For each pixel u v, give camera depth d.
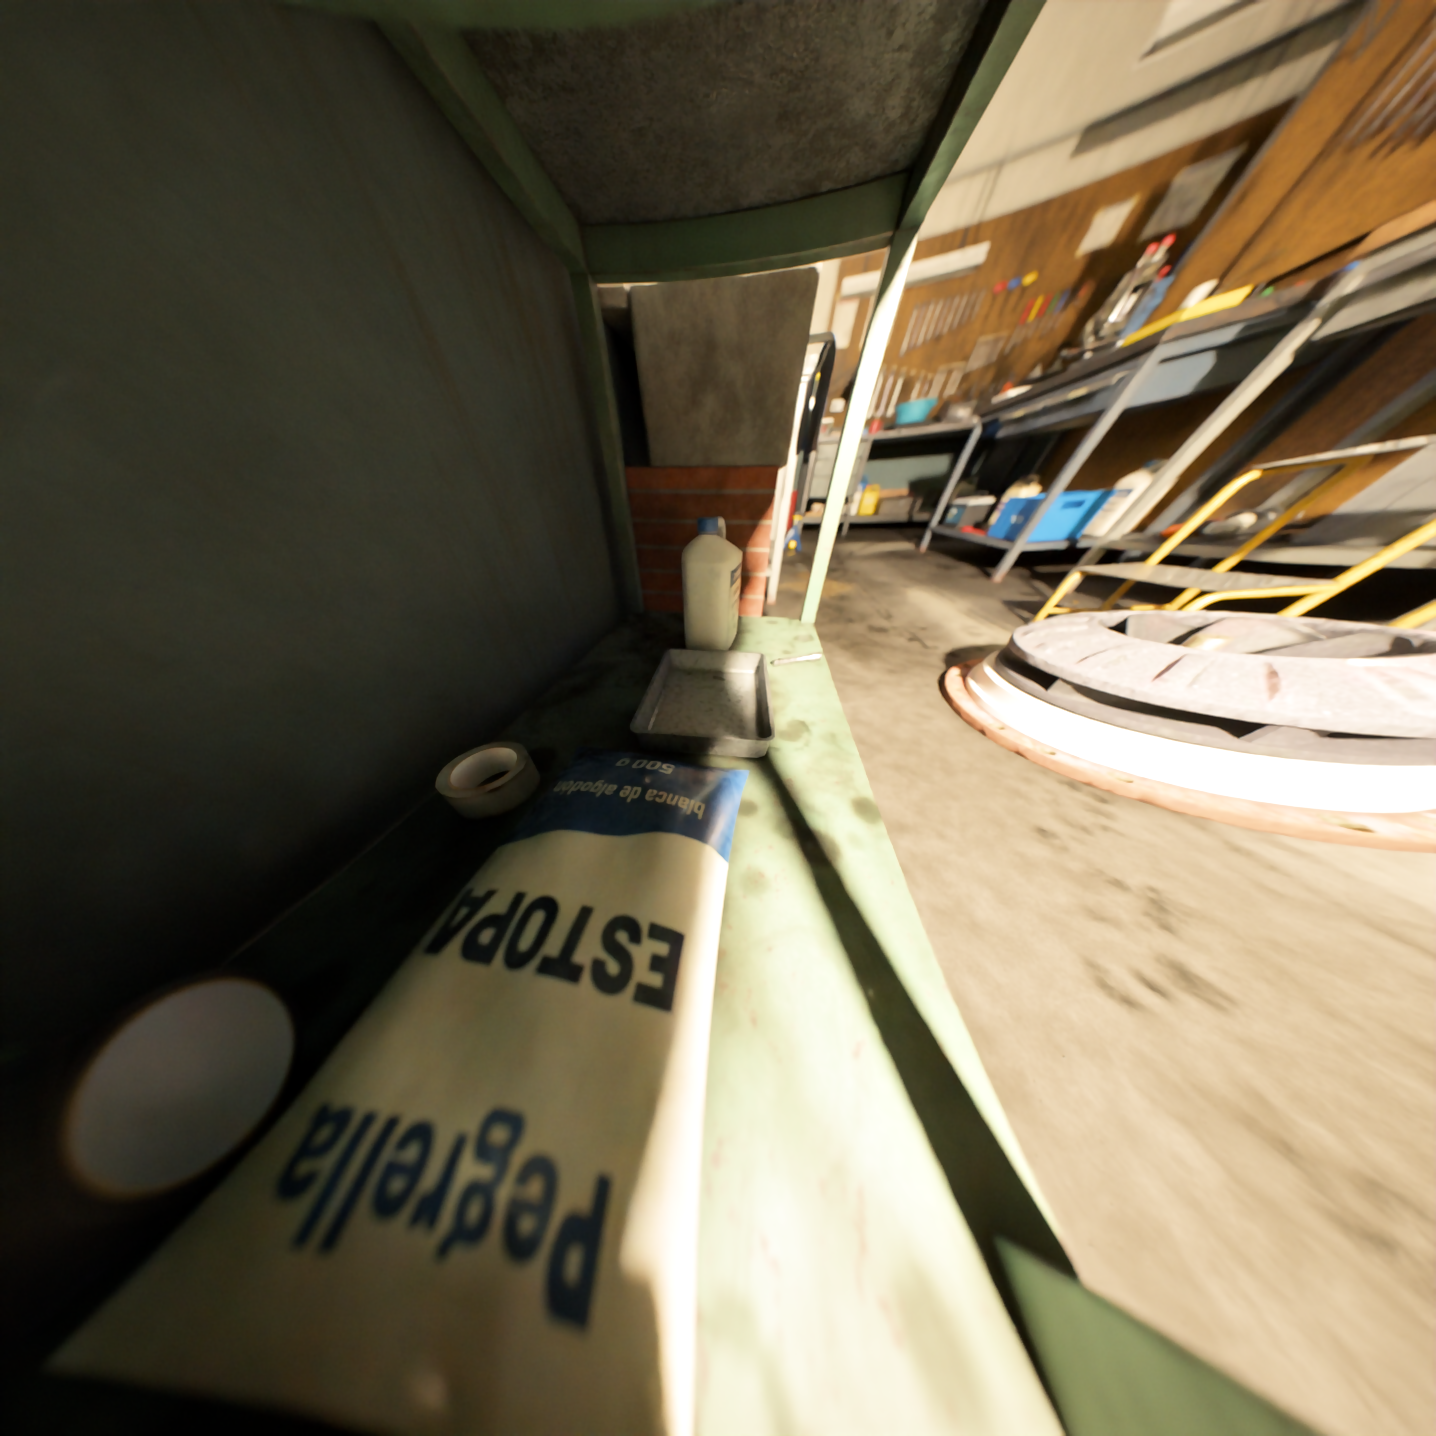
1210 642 0.739
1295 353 1.340
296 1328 0.162
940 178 0.502
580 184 0.555
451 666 0.472
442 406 0.446
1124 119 3.123
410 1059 0.187
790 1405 0.172
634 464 1.049
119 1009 0.201
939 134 0.471
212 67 0.319
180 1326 0.169
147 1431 0.185
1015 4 0.374
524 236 0.586
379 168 0.405
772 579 1.682
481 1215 0.160
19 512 0.240
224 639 0.294
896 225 0.571
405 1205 0.166
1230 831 0.630
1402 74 1.714
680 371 0.801
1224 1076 0.399
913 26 0.424
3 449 0.239
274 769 0.323
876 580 2.167
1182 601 1.321
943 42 0.439
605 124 0.483
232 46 0.330
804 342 0.752
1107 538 1.636
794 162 0.522
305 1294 0.164
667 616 1.011
